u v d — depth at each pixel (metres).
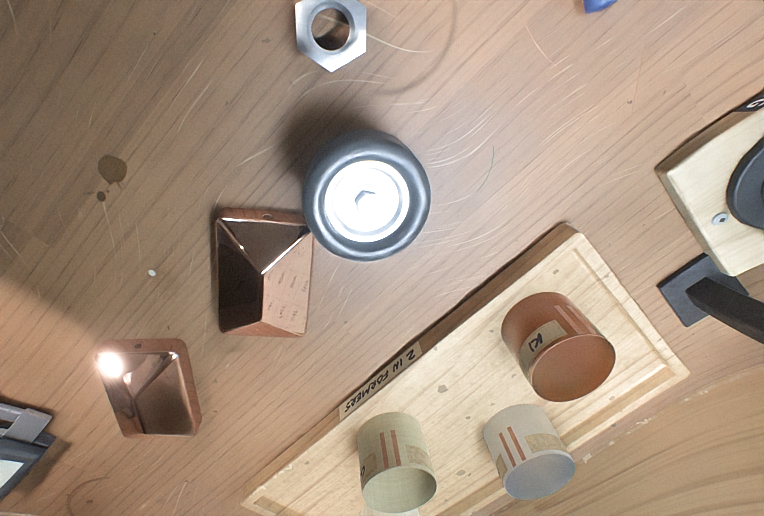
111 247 0.230
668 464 0.317
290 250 0.217
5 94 0.191
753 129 0.216
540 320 0.243
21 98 0.192
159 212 0.223
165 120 0.201
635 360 0.299
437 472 0.341
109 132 0.202
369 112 0.207
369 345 0.279
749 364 0.317
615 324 0.280
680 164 0.222
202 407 0.293
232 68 0.193
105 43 0.183
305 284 0.234
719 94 0.218
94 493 0.329
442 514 0.368
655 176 0.237
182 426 0.276
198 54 0.189
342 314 0.265
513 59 0.201
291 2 0.182
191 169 0.214
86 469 0.315
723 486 0.296
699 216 0.238
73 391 0.278
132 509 0.343
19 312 0.245
